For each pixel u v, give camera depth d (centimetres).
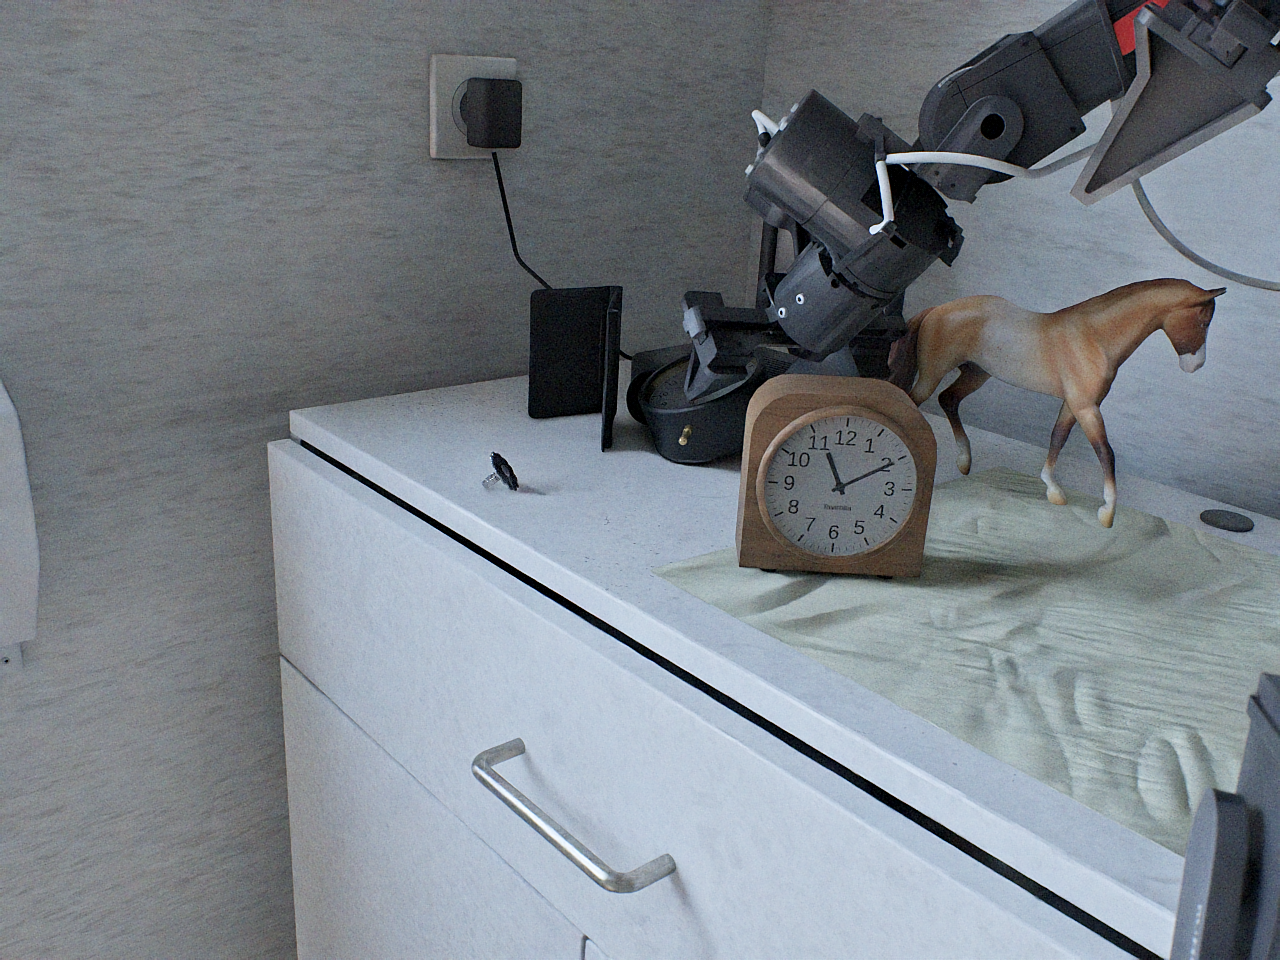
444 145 98.7
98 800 96.9
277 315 94.5
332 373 99.3
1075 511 75.4
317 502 81.6
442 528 94.9
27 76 78.1
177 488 93.4
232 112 87.5
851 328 69.8
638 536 67.7
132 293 86.6
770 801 50.6
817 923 49.7
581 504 72.0
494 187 104.2
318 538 82.6
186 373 91.1
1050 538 70.7
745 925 53.5
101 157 82.5
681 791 55.3
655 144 114.7
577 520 69.5
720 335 69.9
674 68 113.4
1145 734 49.6
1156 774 46.8
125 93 82.3
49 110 79.5
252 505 98.1
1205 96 47.2
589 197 111.4
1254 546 71.5
